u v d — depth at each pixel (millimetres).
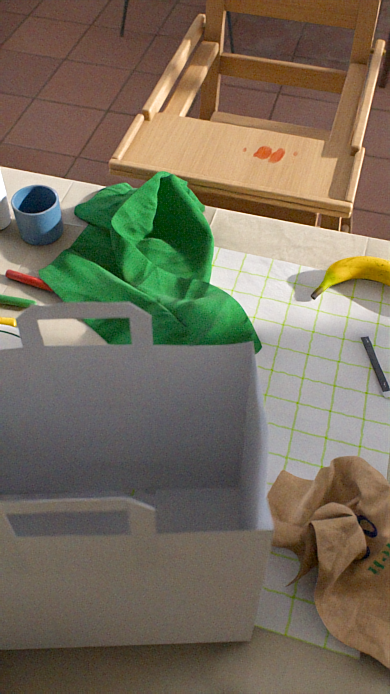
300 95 2702
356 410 891
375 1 1393
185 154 1254
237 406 686
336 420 881
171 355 614
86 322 979
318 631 720
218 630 680
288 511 800
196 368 629
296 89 2729
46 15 3092
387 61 2645
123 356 616
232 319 979
